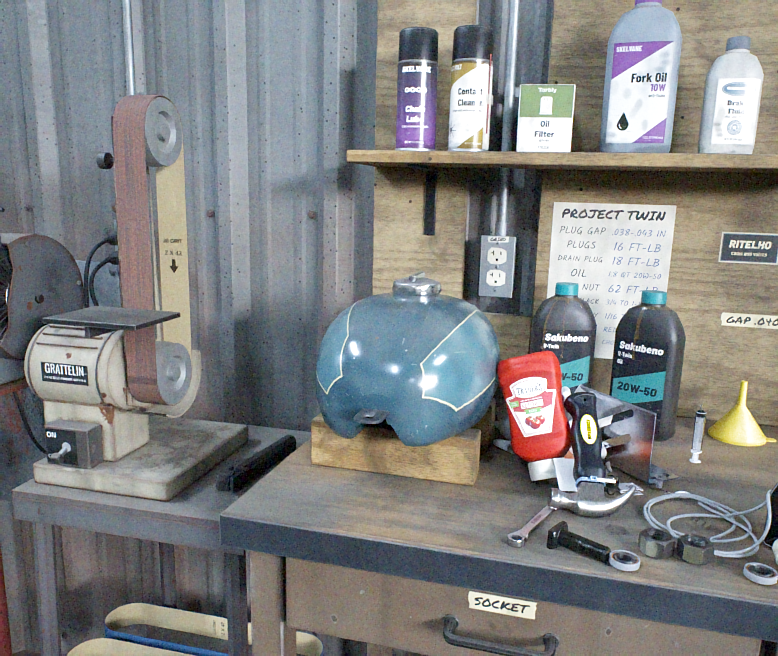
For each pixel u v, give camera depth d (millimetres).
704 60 1098
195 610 1668
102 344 1077
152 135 1003
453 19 1187
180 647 1369
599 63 1140
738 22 1076
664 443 1086
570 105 1048
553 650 726
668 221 1160
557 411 902
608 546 760
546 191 1203
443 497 871
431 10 1193
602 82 1144
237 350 1467
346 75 1297
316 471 941
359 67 1301
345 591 807
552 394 908
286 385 1478
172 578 1514
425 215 1262
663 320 1059
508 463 988
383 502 853
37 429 1642
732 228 1136
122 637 1400
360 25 1285
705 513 846
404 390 834
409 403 836
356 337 871
